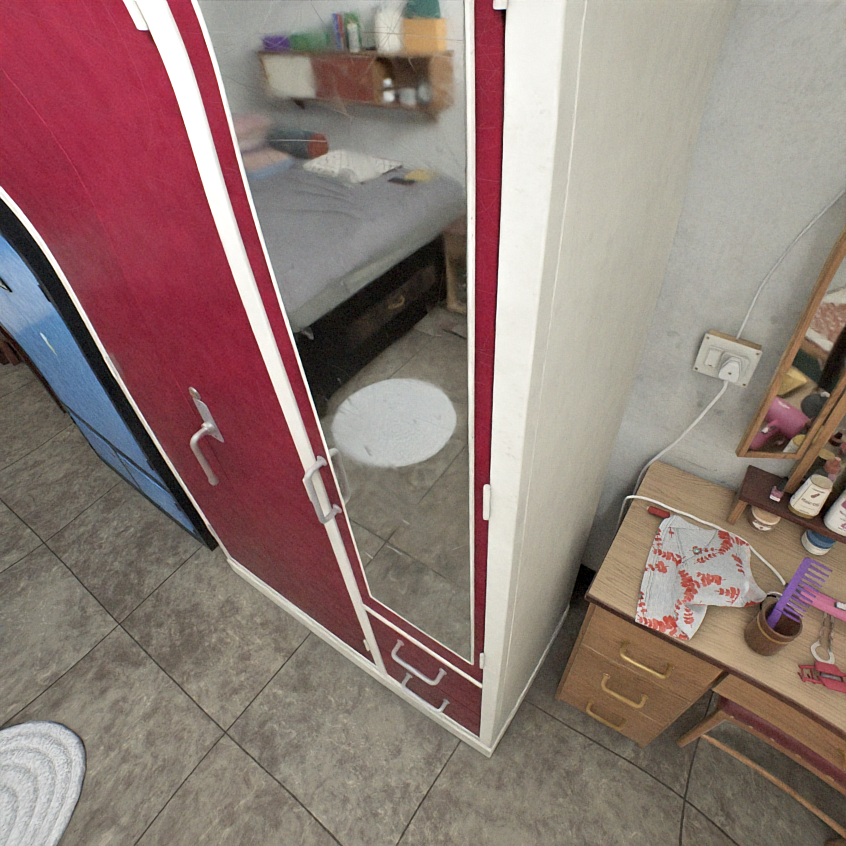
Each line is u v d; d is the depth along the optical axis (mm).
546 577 970
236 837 1323
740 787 1357
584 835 1291
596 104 333
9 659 1697
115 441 1782
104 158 622
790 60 696
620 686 1210
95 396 1530
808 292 851
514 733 1483
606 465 1126
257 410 827
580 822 1309
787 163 757
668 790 1350
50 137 669
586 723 1491
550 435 571
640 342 877
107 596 1839
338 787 1390
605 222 446
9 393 2745
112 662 1660
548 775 1393
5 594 1864
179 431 1179
